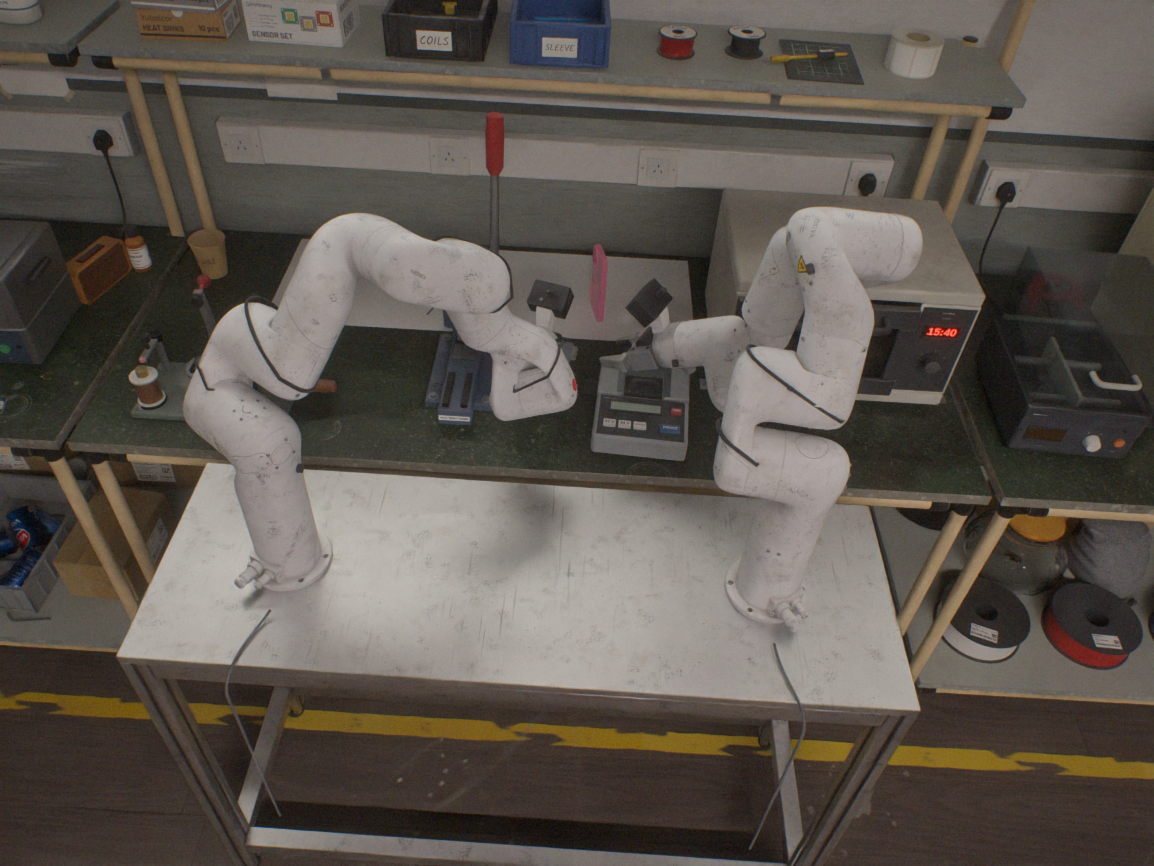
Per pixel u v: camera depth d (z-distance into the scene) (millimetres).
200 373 1195
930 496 1581
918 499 1587
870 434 1678
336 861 1841
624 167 1948
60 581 2165
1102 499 1581
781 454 1157
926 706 2149
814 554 1439
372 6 1724
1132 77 1798
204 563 1379
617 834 1903
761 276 1267
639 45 1634
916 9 1728
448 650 1286
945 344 1618
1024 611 2082
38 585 2095
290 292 1145
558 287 1508
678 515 1487
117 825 1875
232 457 1170
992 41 1763
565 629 1319
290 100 1911
